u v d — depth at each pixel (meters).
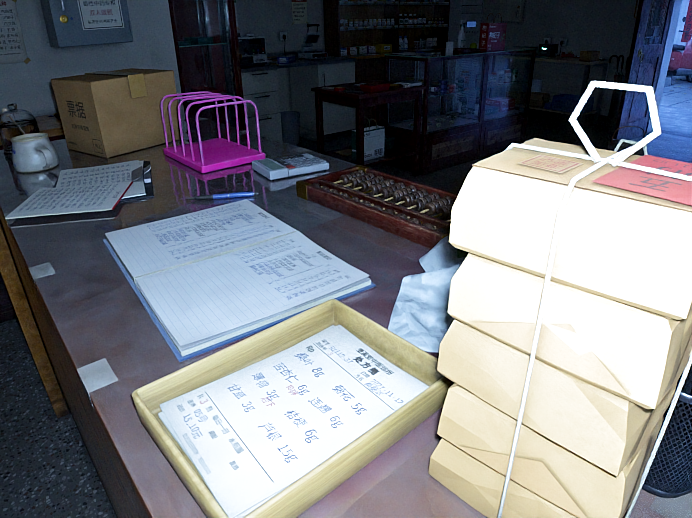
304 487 0.350
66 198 0.982
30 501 1.444
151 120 1.376
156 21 2.689
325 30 5.600
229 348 0.489
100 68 2.590
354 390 0.467
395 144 4.443
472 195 0.271
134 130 1.341
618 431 0.255
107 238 0.792
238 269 0.687
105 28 2.350
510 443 0.314
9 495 1.461
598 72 5.876
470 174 0.269
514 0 6.337
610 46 5.673
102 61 2.585
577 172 0.252
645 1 4.512
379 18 6.044
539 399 0.286
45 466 1.565
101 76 1.313
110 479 0.812
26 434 1.689
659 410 0.278
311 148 5.230
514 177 0.254
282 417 0.437
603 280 0.235
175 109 1.433
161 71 1.370
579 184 0.236
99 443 0.696
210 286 0.645
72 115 1.320
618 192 0.225
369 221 0.848
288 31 5.338
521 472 0.313
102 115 1.257
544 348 0.269
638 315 0.231
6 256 1.477
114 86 1.262
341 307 0.559
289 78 5.520
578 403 0.269
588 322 0.248
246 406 0.450
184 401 0.455
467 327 0.316
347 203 0.878
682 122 6.304
